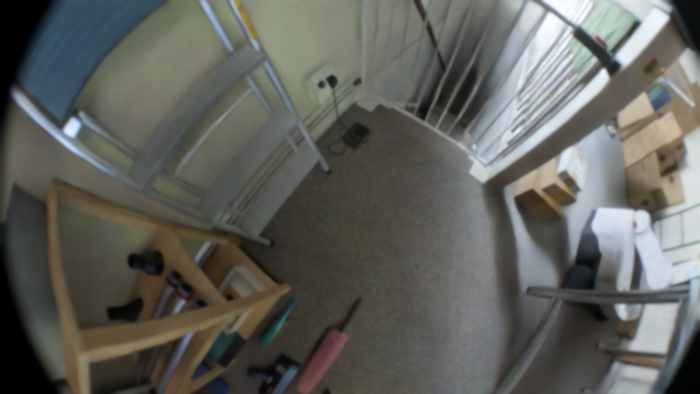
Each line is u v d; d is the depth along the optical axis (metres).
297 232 0.835
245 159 0.474
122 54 0.146
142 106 0.246
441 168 0.925
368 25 0.715
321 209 0.866
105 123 0.180
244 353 0.654
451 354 0.660
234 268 0.628
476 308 0.722
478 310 0.718
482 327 0.691
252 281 0.629
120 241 0.299
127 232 0.318
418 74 1.803
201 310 0.278
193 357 0.302
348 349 0.681
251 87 0.431
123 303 0.327
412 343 0.686
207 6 0.209
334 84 0.733
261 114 0.590
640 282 0.331
